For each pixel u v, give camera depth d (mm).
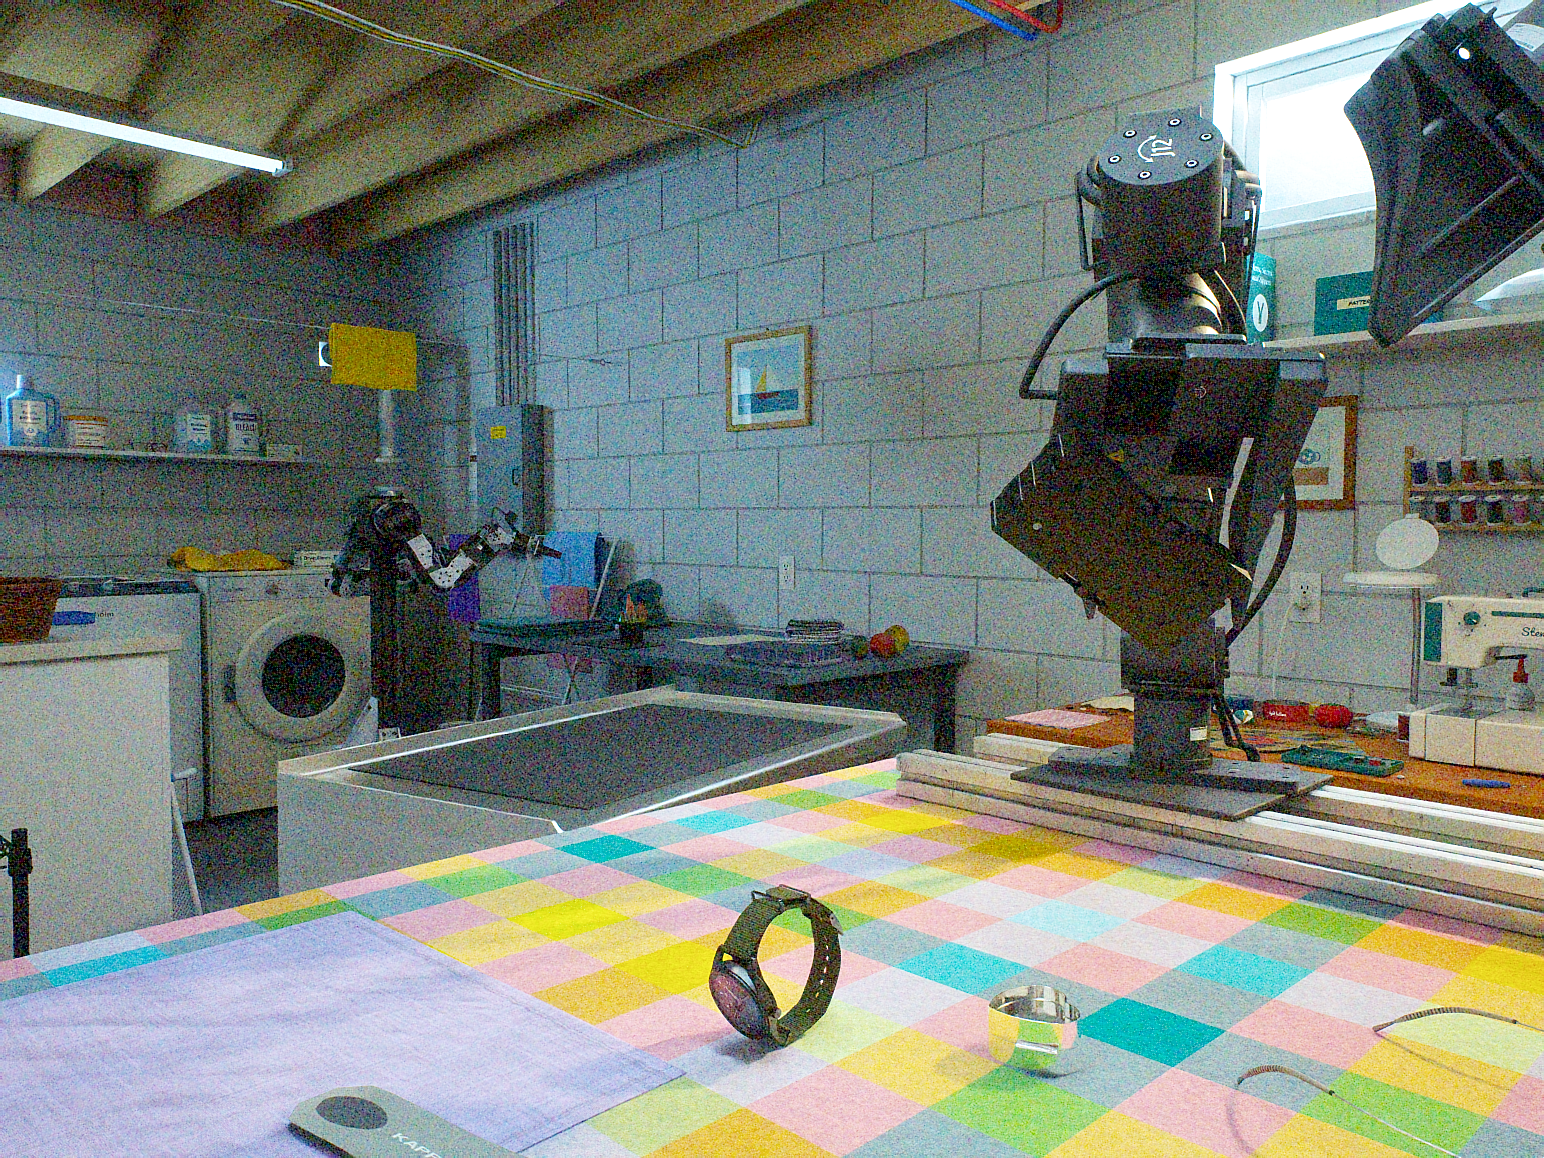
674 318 4258
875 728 2383
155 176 4745
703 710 2586
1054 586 3168
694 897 824
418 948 725
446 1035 604
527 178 4331
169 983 675
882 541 3593
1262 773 975
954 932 756
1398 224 531
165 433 5097
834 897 824
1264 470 550
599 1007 640
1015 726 2440
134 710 2745
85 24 3446
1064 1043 564
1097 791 957
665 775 1929
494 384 5142
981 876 875
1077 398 549
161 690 2783
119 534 4990
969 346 3338
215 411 5235
